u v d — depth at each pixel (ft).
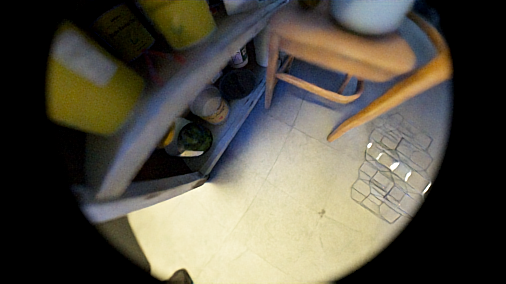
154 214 1.138
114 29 0.695
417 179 0.721
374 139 1.299
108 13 0.588
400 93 0.405
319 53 0.575
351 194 0.960
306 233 0.869
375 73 0.449
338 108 1.744
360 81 0.925
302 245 0.789
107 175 0.307
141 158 0.459
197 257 0.789
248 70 2.142
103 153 0.377
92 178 0.292
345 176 1.154
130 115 0.488
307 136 1.602
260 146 1.649
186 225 1.064
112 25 0.663
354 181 1.080
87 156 0.372
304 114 1.815
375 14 0.336
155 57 0.867
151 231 0.966
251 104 1.819
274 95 2.137
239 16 1.019
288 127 1.743
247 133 1.802
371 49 0.436
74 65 0.218
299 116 1.812
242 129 1.856
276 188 1.275
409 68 0.328
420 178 0.704
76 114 0.245
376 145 1.241
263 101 2.102
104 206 0.255
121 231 0.764
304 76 2.278
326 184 1.166
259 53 2.010
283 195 1.206
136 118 0.482
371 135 1.347
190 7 0.601
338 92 1.864
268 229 0.981
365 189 0.972
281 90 2.175
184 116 1.847
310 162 1.382
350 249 0.600
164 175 0.899
